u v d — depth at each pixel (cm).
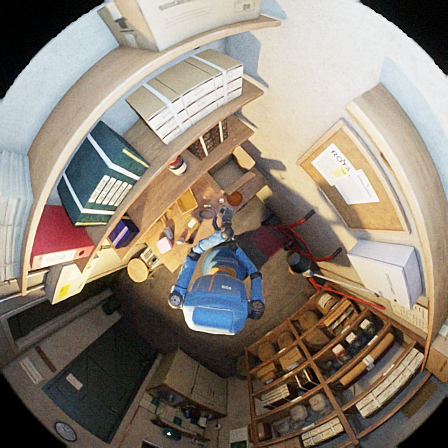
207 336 225.5
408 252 40.4
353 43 9.6
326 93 31.9
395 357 71.8
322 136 47.9
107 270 143.1
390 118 15.0
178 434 92.7
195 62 30.7
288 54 26.5
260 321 223.3
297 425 74.5
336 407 58.5
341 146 44.5
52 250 29.7
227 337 225.4
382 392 41.2
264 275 218.4
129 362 168.8
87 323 153.1
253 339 225.6
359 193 53.5
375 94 14.7
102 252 108.7
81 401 55.1
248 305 92.7
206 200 127.1
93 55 10.9
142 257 169.9
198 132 48.4
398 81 9.6
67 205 34.3
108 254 121.0
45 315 77.0
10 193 9.3
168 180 82.9
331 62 20.2
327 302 182.7
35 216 17.1
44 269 49.6
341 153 47.1
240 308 91.2
